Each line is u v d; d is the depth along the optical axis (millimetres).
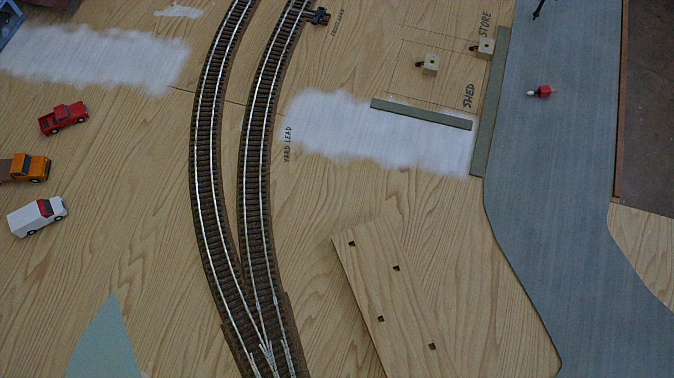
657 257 488
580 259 486
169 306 472
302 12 620
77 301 474
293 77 585
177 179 529
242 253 489
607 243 492
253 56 599
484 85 579
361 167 534
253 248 491
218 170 528
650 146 1736
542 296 471
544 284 476
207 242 492
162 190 524
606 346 450
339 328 462
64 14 634
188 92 577
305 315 468
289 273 485
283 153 542
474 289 477
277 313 461
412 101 569
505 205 511
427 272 484
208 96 566
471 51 600
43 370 446
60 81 587
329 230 504
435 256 491
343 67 591
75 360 450
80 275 485
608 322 459
